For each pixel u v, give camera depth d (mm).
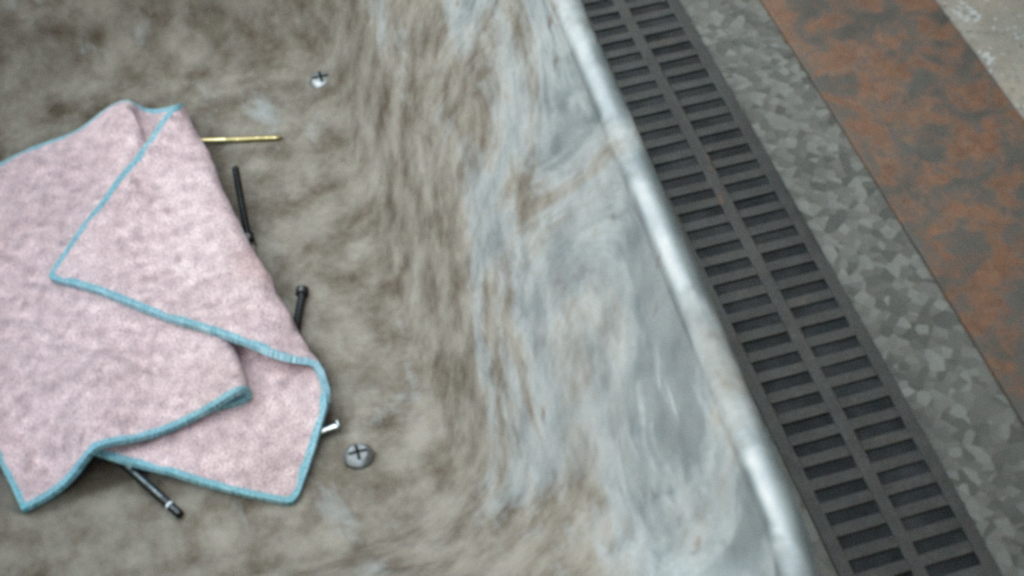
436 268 991
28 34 1199
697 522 674
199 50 1229
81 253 1064
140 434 963
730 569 641
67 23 1202
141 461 961
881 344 1456
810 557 608
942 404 1407
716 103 1680
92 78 1216
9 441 979
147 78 1217
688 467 685
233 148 1160
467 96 947
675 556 683
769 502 625
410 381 1004
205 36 1230
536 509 825
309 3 1218
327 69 1203
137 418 972
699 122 1662
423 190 1013
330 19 1206
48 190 1123
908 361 1441
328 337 1036
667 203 736
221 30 1231
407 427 985
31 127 1188
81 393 981
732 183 1599
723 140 1642
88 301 1041
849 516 1335
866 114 1650
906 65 1697
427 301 1007
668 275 709
